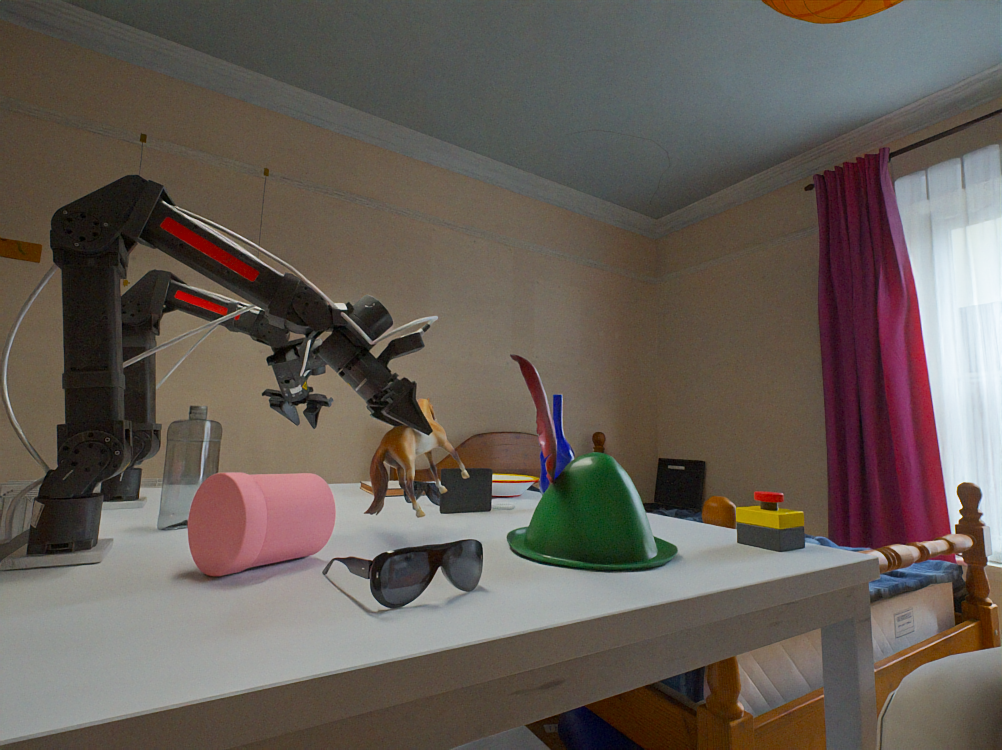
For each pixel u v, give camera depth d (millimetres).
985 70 2345
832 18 1251
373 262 2892
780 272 3264
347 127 2862
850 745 661
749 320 3421
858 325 2680
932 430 2450
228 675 306
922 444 2472
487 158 3201
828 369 2808
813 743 1142
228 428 2427
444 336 3090
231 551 495
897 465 2483
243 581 497
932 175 2565
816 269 3070
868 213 2746
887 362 2555
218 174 2506
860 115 2691
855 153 2923
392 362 2897
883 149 2641
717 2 2028
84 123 2220
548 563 605
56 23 2196
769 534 721
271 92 2602
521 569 573
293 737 308
